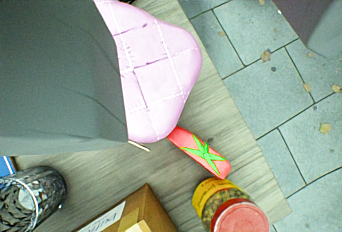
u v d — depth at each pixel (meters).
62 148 0.057
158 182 0.302
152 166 0.302
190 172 0.305
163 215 0.266
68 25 0.065
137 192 0.281
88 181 0.296
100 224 0.237
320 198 1.094
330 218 1.090
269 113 1.102
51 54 0.054
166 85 0.183
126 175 0.300
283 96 1.111
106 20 0.183
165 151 0.304
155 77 0.182
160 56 0.183
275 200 0.310
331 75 1.133
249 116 1.095
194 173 0.305
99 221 0.253
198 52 0.188
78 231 0.264
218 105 0.312
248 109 1.096
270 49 1.120
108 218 0.242
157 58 0.183
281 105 1.108
